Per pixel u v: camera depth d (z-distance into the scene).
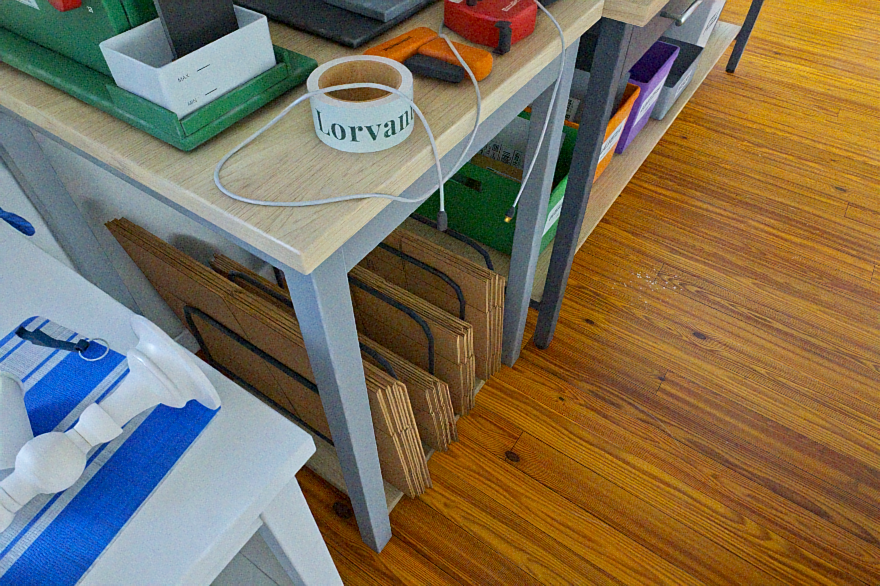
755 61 2.519
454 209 1.444
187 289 0.987
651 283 1.639
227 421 0.499
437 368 1.187
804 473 1.268
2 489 0.394
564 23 0.755
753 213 1.846
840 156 2.057
